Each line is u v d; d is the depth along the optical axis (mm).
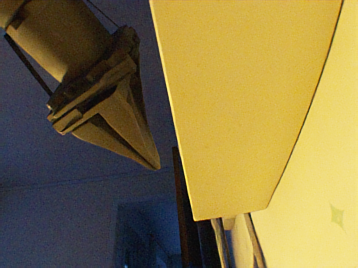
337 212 118
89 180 2489
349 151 103
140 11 1252
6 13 102
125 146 160
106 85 127
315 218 145
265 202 242
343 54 96
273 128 148
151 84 1651
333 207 122
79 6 123
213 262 1661
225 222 499
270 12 90
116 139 154
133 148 168
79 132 145
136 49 168
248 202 236
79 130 143
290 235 193
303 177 159
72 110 132
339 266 116
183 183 1475
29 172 2373
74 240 1962
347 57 94
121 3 1206
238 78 116
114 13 1245
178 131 143
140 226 3249
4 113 1711
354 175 101
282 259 217
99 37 135
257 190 216
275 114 138
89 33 129
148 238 3601
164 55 103
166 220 3660
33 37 114
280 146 164
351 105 97
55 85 1573
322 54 107
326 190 129
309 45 103
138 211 3251
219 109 131
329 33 98
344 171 109
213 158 168
